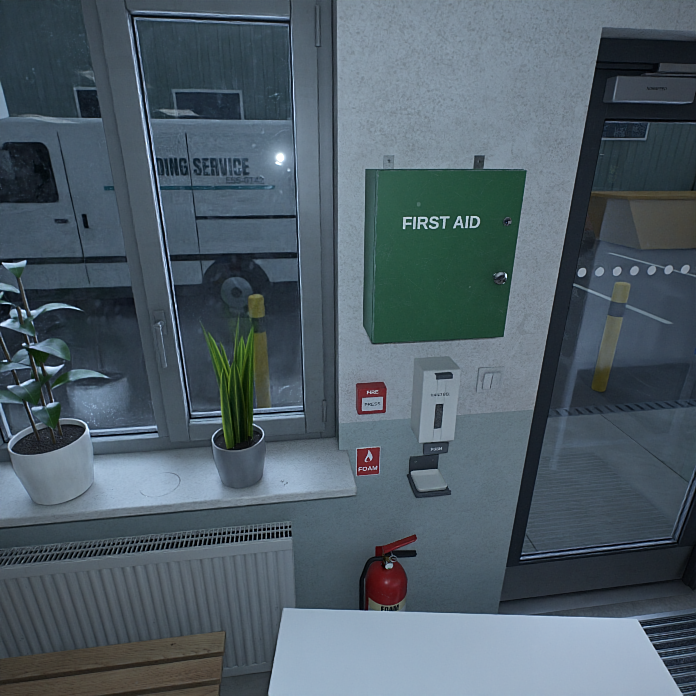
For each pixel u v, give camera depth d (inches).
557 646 43.98
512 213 43.81
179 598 58.34
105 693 51.17
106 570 55.23
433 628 45.67
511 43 43.62
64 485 48.24
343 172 45.91
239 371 50.21
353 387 55.19
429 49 42.88
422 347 54.44
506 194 43.04
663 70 49.50
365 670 41.88
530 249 51.66
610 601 82.06
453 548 67.50
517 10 42.66
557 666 42.23
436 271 44.95
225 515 59.71
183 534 57.95
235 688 68.47
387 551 60.15
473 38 43.03
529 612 80.05
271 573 58.86
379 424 57.67
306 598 67.26
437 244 43.95
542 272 52.91
